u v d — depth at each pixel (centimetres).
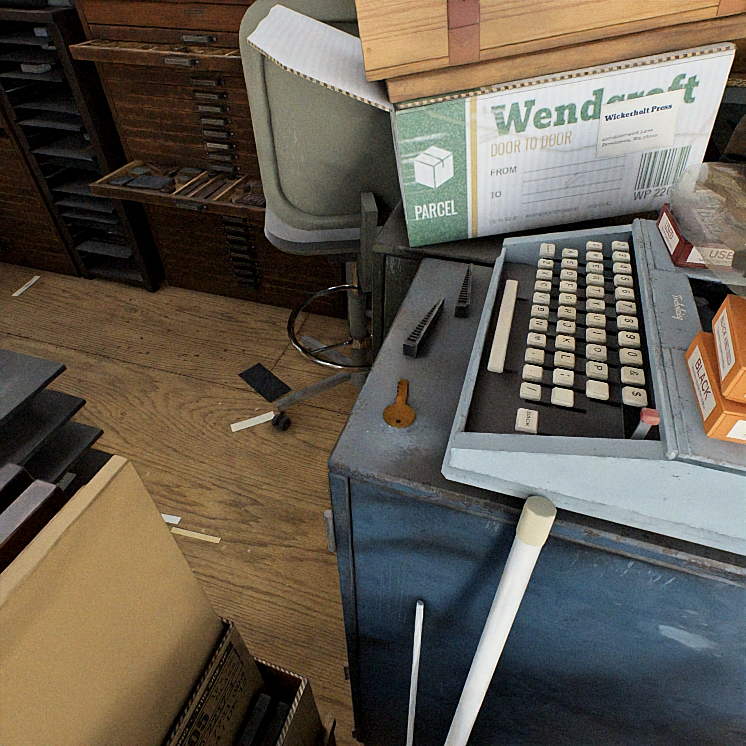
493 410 35.2
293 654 116.8
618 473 27.7
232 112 165.7
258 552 135.3
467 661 51.4
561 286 40.5
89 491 31.9
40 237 226.0
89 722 36.4
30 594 28.4
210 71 156.6
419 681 60.7
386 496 35.1
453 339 44.4
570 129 47.7
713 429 25.3
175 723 49.5
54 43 161.2
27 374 106.1
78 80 168.1
